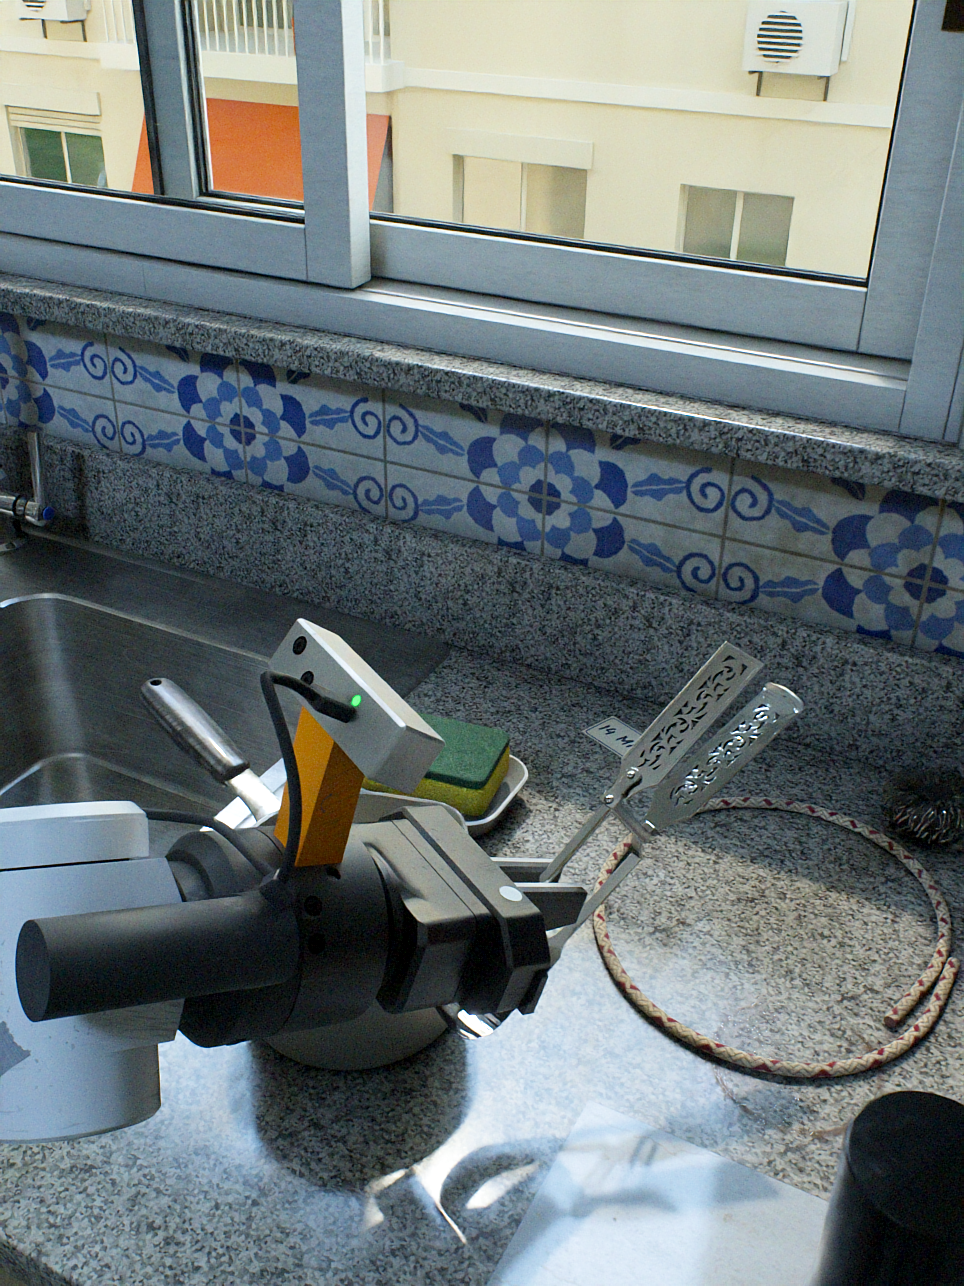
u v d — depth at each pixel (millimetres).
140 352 1144
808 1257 607
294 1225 620
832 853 868
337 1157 654
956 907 824
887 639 927
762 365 885
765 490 918
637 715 1011
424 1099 686
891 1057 709
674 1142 662
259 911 468
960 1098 692
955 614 893
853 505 892
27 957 430
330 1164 650
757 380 890
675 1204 631
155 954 436
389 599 1108
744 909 819
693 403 902
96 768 1222
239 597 1165
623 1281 595
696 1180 643
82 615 1162
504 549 1041
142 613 1137
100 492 1221
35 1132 445
